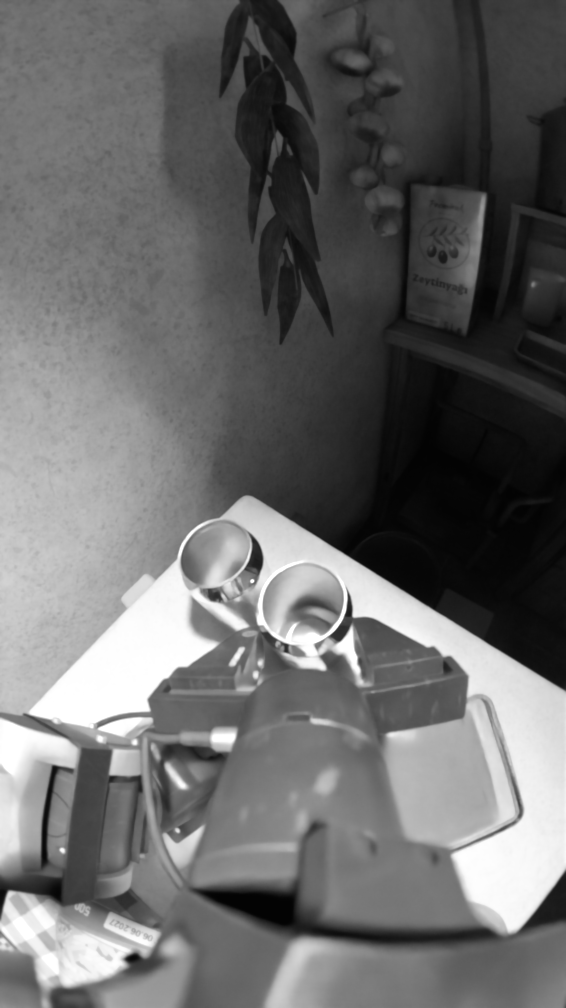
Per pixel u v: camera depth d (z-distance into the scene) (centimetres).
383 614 29.7
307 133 18.4
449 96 32.8
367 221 41.9
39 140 10.4
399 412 83.2
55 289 19.4
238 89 16.3
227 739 11.4
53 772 10.5
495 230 63.5
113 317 24.7
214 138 19.4
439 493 118.0
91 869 7.9
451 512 122.7
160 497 40.5
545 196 35.6
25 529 27.3
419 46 18.9
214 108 16.9
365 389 70.9
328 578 24.1
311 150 20.1
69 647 38.3
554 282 62.3
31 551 28.7
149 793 10.2
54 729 11.5
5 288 16.2
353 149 30.5
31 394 22.4
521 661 90.5
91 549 35.2
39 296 18.7
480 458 128.4
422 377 99.8
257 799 6.0
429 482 117.6
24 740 9.6
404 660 13.6
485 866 13.7
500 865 13.3
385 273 53.6
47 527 29.3
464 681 12.2
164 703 13.3
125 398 30.1
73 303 21.2
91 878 7.5
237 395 42.3
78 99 9.6
